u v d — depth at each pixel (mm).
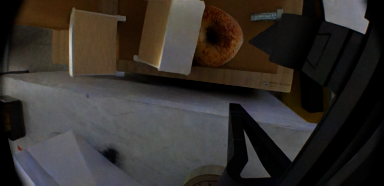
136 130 204
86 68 258
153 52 232
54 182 154
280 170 115
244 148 120
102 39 266
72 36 236
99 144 222
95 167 200
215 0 275
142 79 417
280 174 115
